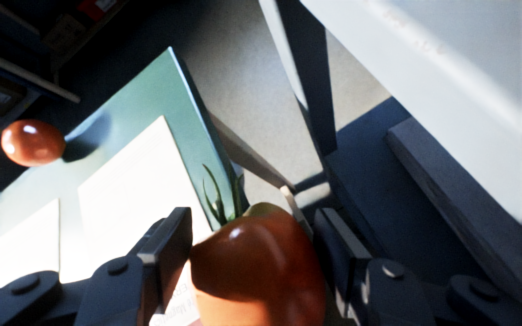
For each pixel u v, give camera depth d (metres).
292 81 0.236
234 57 1.275
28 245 0.289
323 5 0.084
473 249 0.310
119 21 1.898
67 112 1.839
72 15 1.551
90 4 1.523
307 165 0.949
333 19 0.083
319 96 0.248
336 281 0.077
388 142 0.373
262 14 1.278
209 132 0.228
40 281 0.054
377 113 0.415
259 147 1.061
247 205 0.207
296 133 1.007
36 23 1.816
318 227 0.099
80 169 0.291
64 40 1.626
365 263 0.067
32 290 0.051
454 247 0.325
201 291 0.079
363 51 0.077
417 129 0.331
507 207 0.056
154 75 0.282
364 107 0.920
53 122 1.886
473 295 0.052
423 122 0.068
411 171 0.361
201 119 0.233
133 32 1.766
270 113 1.086
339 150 0.425
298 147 0.986
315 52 0.189
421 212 0.351
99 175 0.270
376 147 0.401
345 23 0.077
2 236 0.322
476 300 0.051
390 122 0.403
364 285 0.062
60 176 0.305
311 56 0.191
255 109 1.126
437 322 0.052
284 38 0.164
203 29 1.445
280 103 1.079
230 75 1.251
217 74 1.292
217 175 0.207
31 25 1.758
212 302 0.077
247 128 1.115
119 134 0.279
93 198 0.263
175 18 1.596
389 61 0.066
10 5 1.673
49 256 0.267
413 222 0.352
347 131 0.428
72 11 1.581
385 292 0.053
